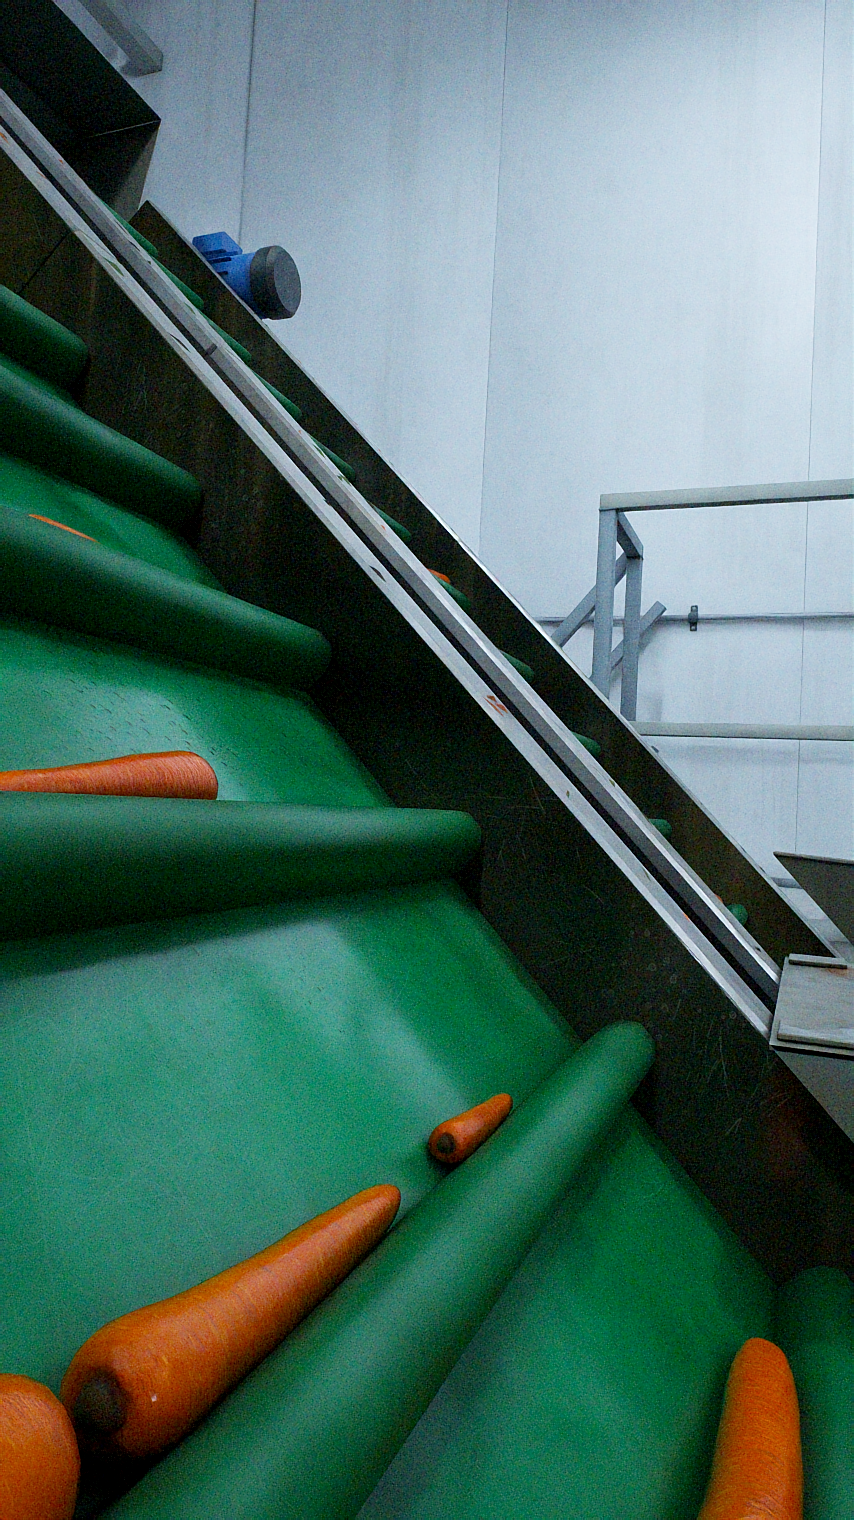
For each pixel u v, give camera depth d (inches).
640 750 68.00
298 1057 15.63
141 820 13.89
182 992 14.55
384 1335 10.15
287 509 31.14
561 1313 16.10
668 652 137.83
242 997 15.65
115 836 13.18
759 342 136.31
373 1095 16.52
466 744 28.43
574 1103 18.51
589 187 146.80
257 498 31.57
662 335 141.28
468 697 28.51
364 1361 9.68
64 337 33.18
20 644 18.48
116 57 181.62
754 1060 25.05
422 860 24.16
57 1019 12.20
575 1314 16.40
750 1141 24.95
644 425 141.30
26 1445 6.94
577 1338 15.92
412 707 29.12
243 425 32.08
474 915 27.20
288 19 168.42
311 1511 8.03
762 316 136.41
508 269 150.57
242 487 31.80
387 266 158.16
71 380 34.28
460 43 156.24
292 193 165.66
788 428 134.12
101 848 12.92
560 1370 14.94
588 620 141.07
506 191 151.60
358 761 29.26
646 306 142.42
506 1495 12.19
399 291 157.07
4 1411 7.04
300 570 30.82
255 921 17.71
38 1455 6.98
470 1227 12.81
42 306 35.41
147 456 29.50
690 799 66.56
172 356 33.17
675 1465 15.45
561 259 147.60
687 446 138.88
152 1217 11.11
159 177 176.06
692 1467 15.77
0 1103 10.65
